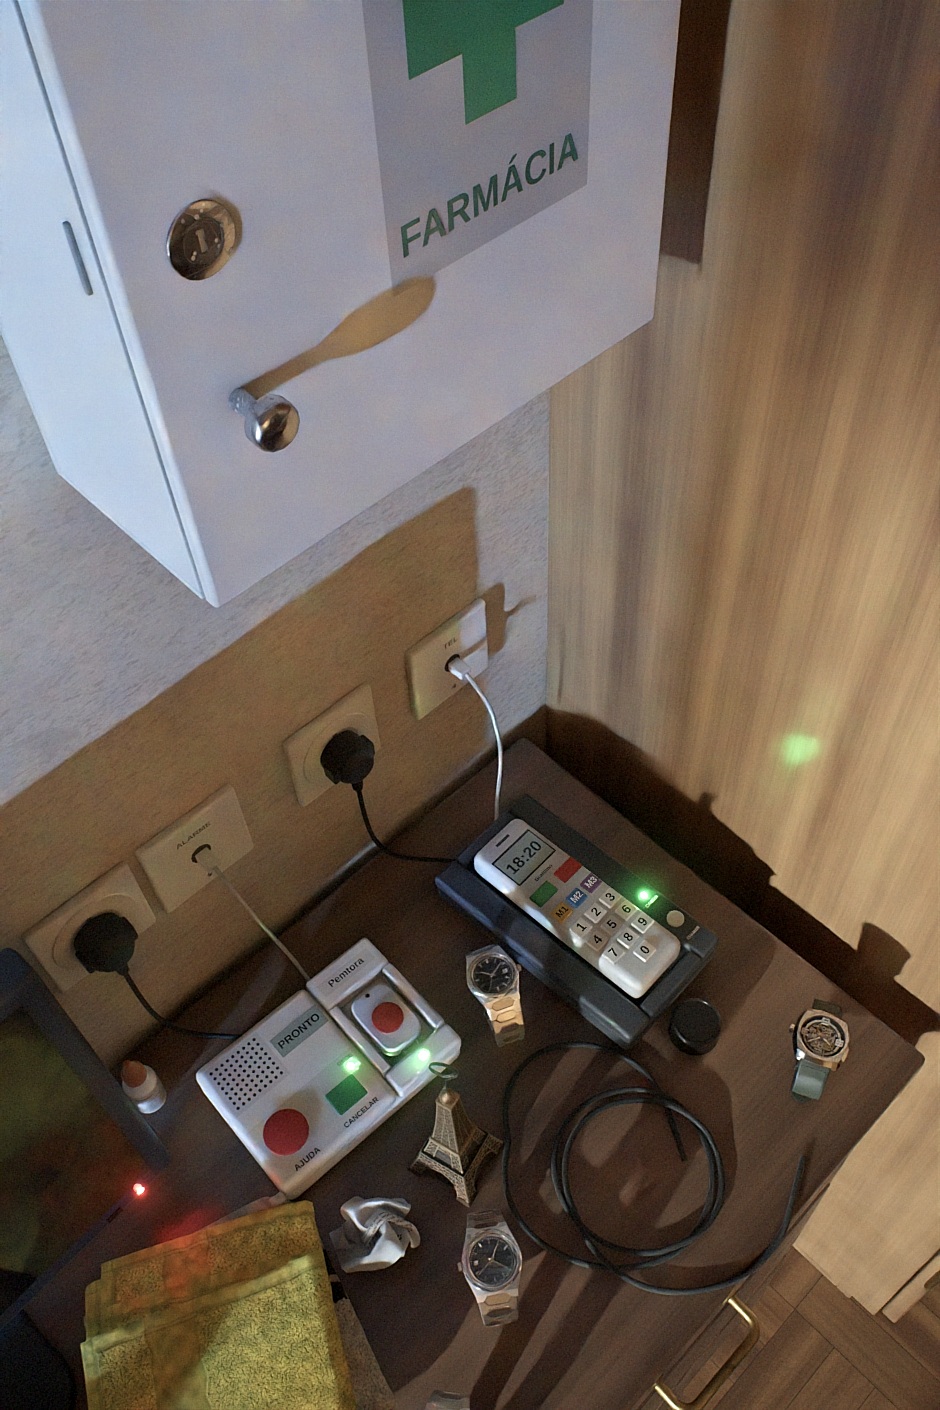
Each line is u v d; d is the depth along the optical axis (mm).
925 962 950
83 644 703
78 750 751
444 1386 825
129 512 568
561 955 976
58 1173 753
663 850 1070
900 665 777
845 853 945
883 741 833
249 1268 850
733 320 713
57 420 568
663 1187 897
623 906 979
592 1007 949
